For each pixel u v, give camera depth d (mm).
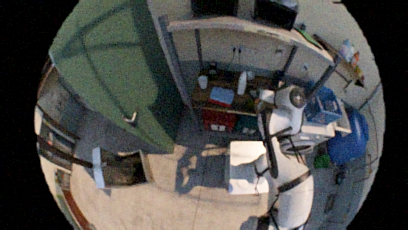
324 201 788
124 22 357
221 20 325
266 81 1005
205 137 1602
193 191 1256
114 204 1020
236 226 968
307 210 121
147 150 1534
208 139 1587
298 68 797
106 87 408
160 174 1365
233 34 717
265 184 689
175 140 1571
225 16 371
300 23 406
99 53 288
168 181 1320
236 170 764
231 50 839
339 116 496
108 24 247
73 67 150
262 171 433
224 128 1383
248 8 477
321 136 691
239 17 367
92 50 233
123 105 573
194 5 313
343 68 439
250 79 993
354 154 457
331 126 671
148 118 888
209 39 800
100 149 847
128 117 631
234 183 719
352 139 535
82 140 1610
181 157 1480
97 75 324
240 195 1197
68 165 1060
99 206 885
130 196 1159
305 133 707
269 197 335
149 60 780
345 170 758
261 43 724
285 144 999
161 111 1124
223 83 1002
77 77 195
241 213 1066
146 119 858
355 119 522
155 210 1093
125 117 596
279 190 216
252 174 678
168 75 1195
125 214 967
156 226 950
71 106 1501
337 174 906
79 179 1050
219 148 1519
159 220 1013
